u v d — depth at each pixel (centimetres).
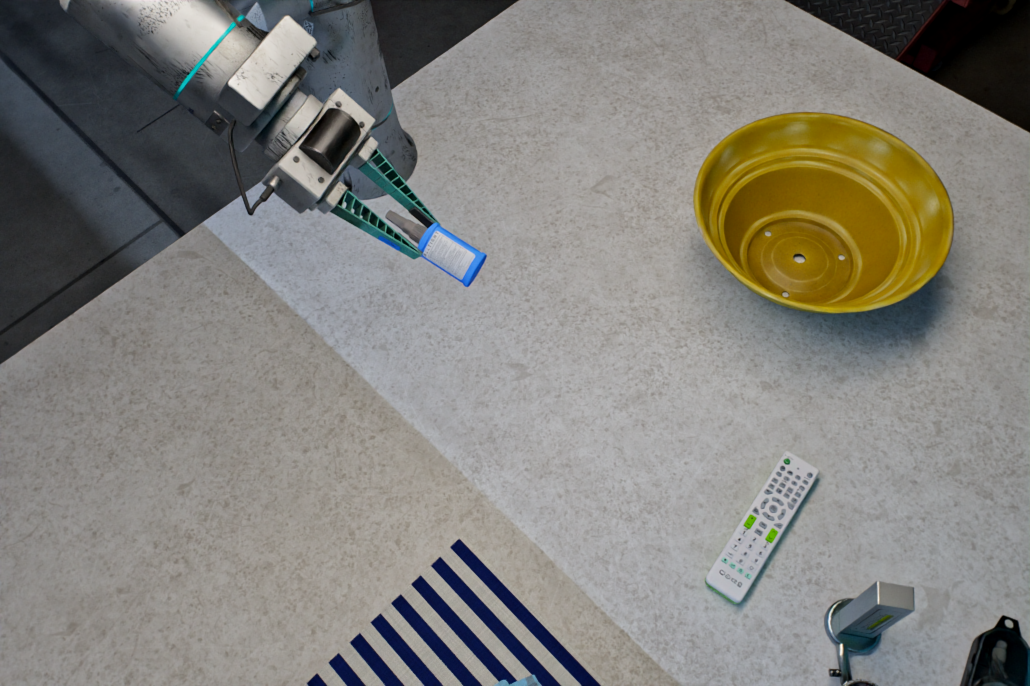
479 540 103.4
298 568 103.1
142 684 97.4
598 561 101.3
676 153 132.2
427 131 137.7
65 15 283.0
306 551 104.1
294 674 97.0
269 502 107.5
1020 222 121.8
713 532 102.2
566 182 130.6
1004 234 121.0
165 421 114.2
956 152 128.9
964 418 107.5
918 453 105.5
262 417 113.6
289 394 115.1
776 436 107.8
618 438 109.0
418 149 135.9
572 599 99.2
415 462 109.0
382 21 271.9
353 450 110.4
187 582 103.0
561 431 109.9
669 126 135.1
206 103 74.7
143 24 71.0
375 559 103.0
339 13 105.7
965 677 91.5
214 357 118.8
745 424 108.9
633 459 107.4
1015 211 122.8
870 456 105.7
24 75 269.2
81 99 262.4
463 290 121.8
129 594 102.7
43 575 104.6
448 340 117.8
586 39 146.2
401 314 120.4
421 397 113.6
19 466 112.2
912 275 107.6
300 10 101.8
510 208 128.7
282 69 73.9
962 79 244.2
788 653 94.9
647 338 116.0
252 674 97.2
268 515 106.7
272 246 127.9
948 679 92.5
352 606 100.4
